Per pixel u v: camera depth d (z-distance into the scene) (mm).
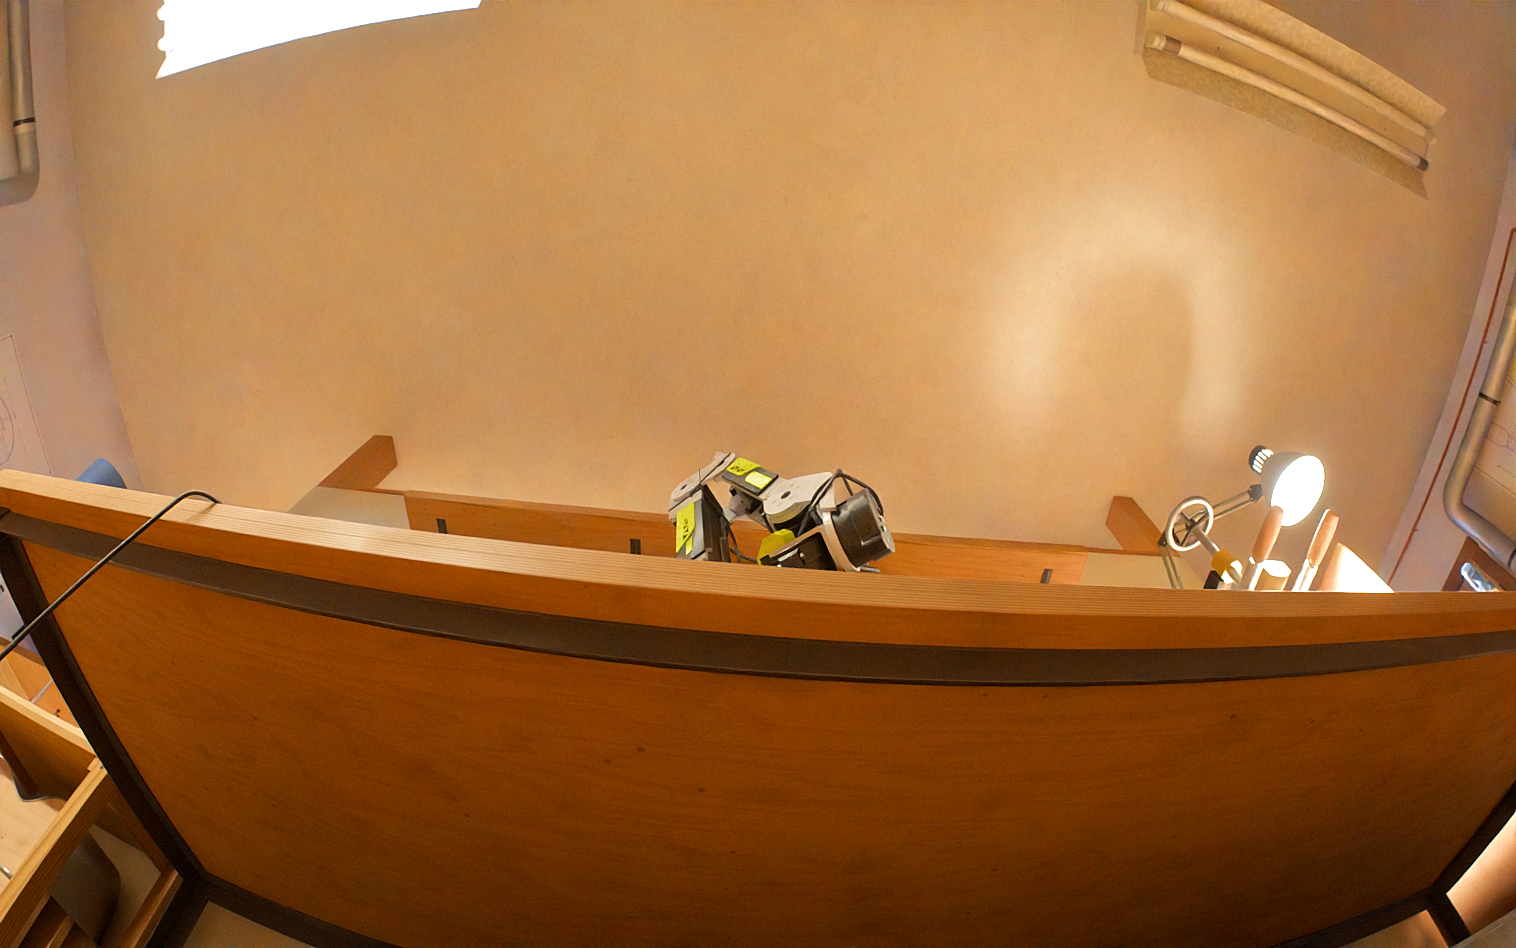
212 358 2030
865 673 395
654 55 1644
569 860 549
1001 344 2000
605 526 1411
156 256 1831
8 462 1487
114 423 2088
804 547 588
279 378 2073
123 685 501
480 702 458
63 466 1792
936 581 436
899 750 468
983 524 2291
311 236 1845
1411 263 1746
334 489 1814
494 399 2112
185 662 469
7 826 484
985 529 2300
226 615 437
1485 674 466
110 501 404
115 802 601
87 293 1834
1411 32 1365
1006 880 557
